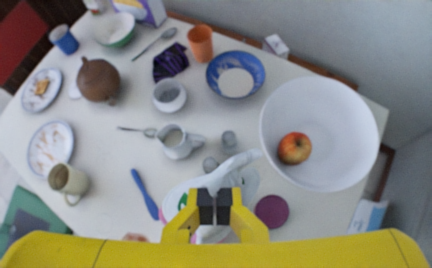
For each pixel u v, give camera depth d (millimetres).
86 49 831
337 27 830
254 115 663
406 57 739
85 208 614
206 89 707
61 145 686
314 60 1059
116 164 652
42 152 685
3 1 967
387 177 1186
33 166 662
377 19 695
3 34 895
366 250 92
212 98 694
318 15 834
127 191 621
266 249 98
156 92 680
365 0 665
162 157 646
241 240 111
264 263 92
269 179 597
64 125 699
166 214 246
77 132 703
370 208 899
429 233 647
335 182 522
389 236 97
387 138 1198
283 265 91
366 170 489
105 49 817
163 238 112
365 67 909
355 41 833
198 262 93
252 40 1135
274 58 725
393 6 618
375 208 880
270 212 453
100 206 613
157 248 99
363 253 91
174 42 783
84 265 89
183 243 110
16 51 989
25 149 704
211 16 1176
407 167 1023
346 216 542
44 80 786
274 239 544
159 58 740
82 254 93
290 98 614
